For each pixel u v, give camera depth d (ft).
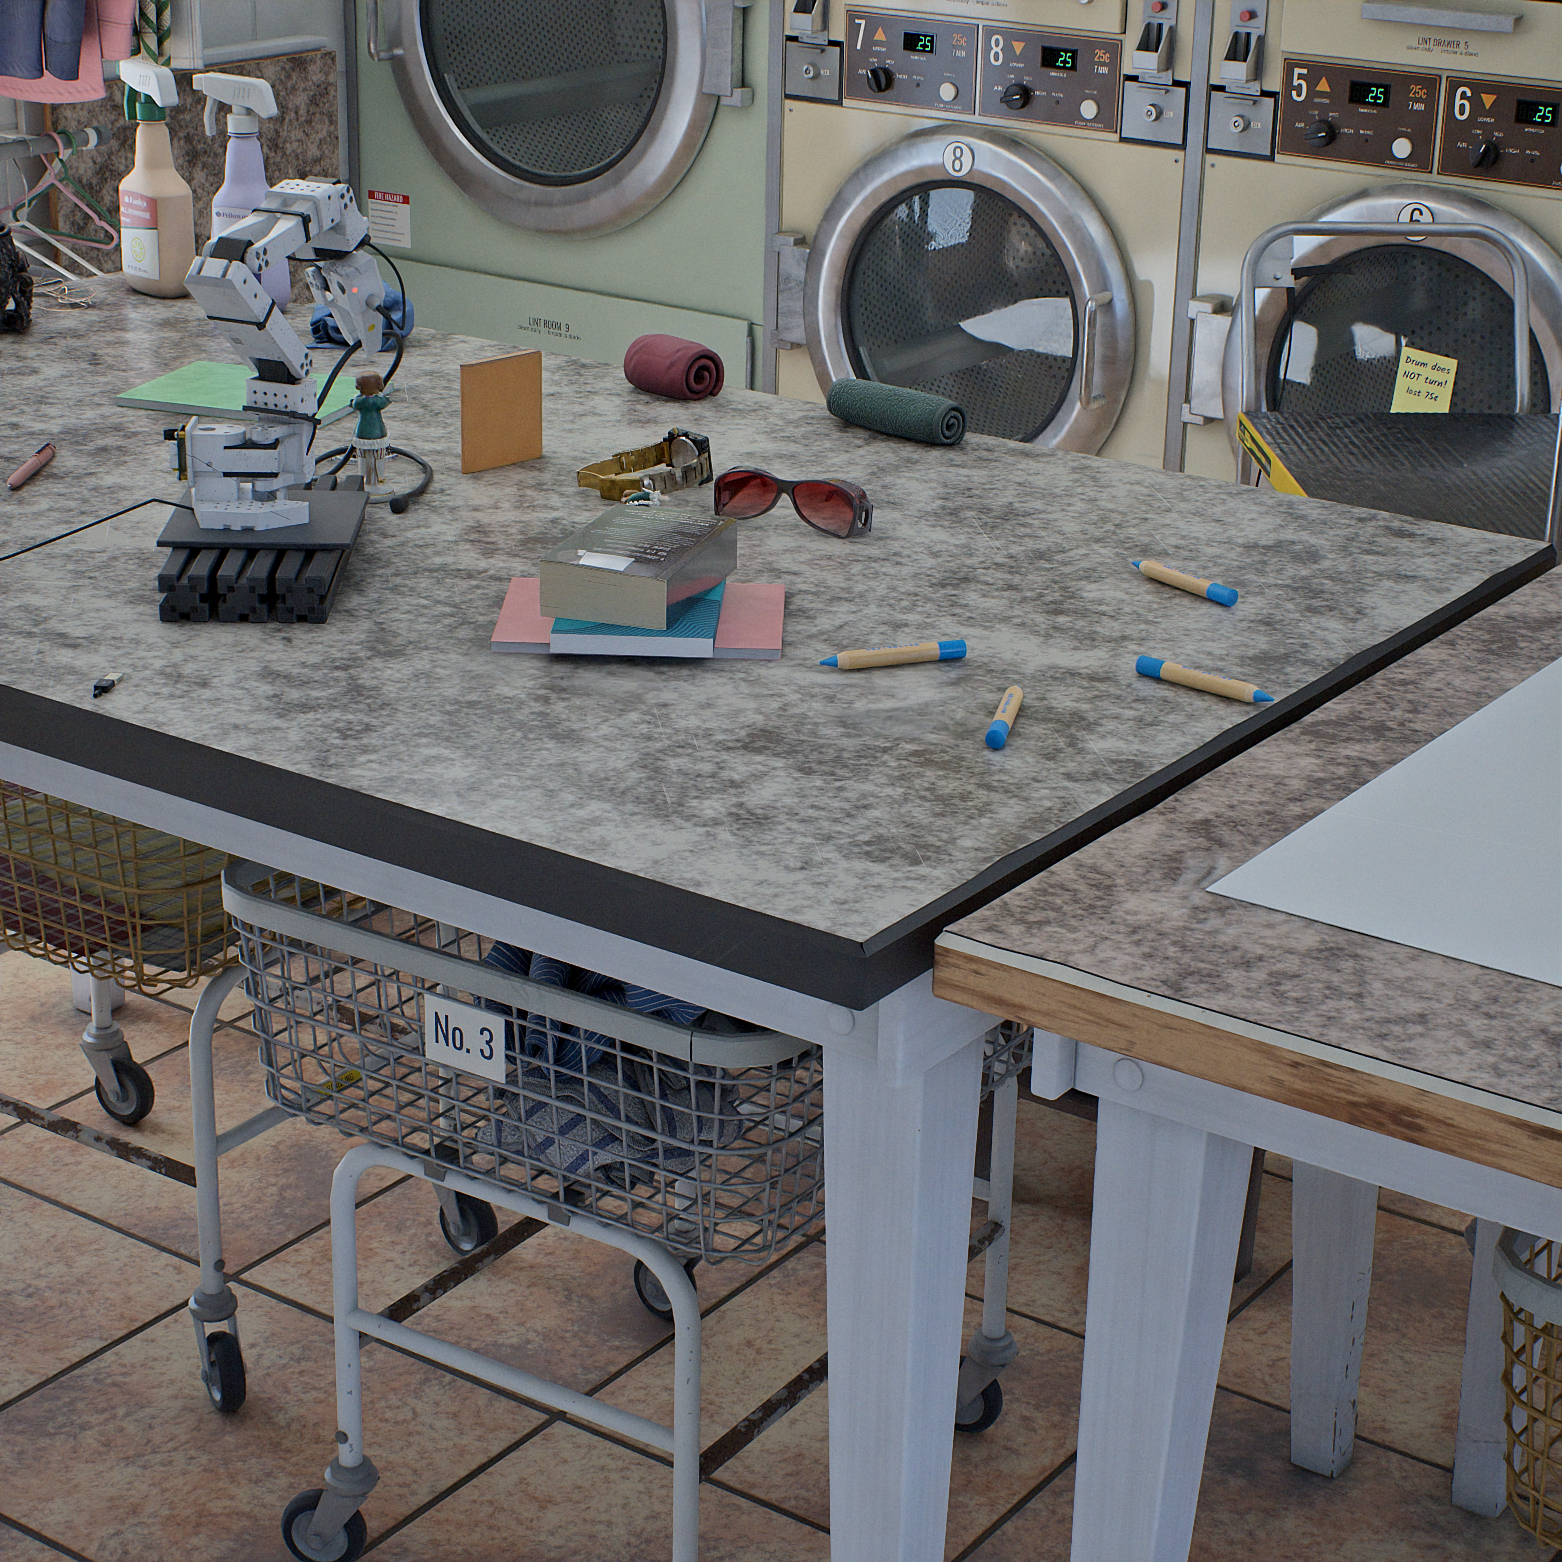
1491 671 8.114
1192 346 16.524
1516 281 14.566
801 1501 9.669
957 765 7.340
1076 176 16.629
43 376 10.700
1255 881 6.736
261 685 7.763
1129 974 6.278
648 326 18.527
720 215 18.057
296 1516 9.212
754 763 7.323
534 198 18.608
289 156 18.753
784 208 17.782
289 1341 10.483
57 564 8.674
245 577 8.234
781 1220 11.332
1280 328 16.053
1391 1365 10.491
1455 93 15.269
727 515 9.278
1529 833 7.035
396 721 7.539
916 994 6.752
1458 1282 11.020
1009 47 16.633
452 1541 9.433
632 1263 11.018
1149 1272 7.007
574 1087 8.352
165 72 11.643
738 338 18.166
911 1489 7.410
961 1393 9.954
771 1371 10.371
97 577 8.569
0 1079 12.257
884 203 17.233
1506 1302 6.768
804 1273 10.979
